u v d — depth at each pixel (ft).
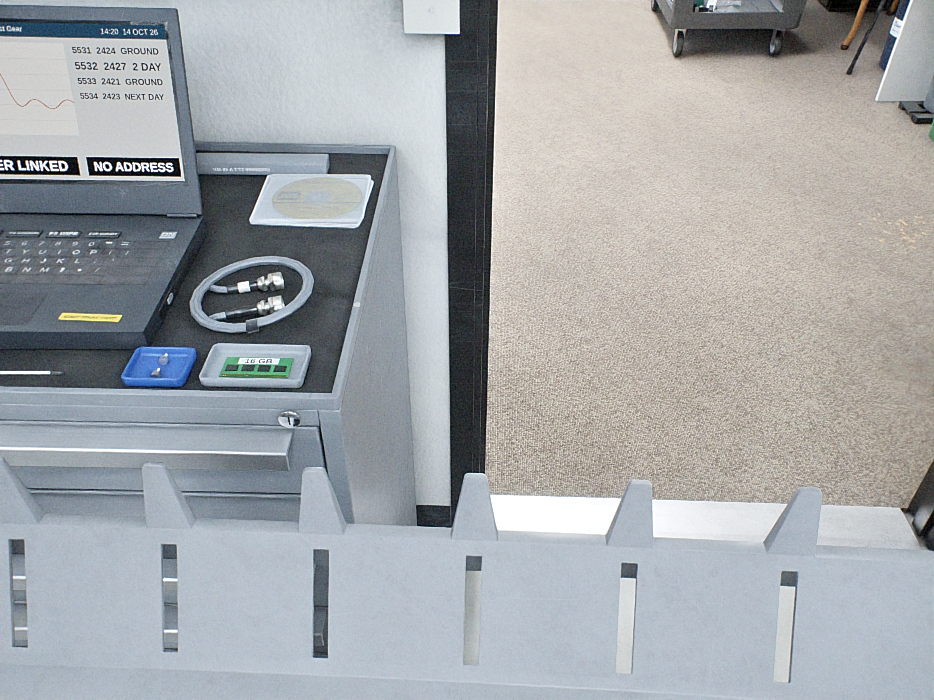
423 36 3.564
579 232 9.114
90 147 3.145
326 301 2.928
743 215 9.397
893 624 1.333
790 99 12.076
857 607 1.332
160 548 1.375
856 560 1.322
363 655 1.384
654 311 7.928
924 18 11.240
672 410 6.819
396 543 1.355
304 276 2.902
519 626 1.364
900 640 1.336
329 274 3.066
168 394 2.488
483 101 3.721
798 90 12.344
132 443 2.515
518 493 6.104
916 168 10.288
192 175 3.180
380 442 3.520
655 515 5.925
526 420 6.725
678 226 9.210
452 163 3.923
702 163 10.453
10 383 2.578
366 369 3.046
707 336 7.614
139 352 2.659
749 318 7.834
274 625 1.384
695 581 1.339
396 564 1.360
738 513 5.942
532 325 7.754
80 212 3.238
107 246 3.067
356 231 3.316
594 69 13.114
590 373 7.196
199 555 1.373
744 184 9.995
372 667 1.386
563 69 13.122
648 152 10.717
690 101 12.054
